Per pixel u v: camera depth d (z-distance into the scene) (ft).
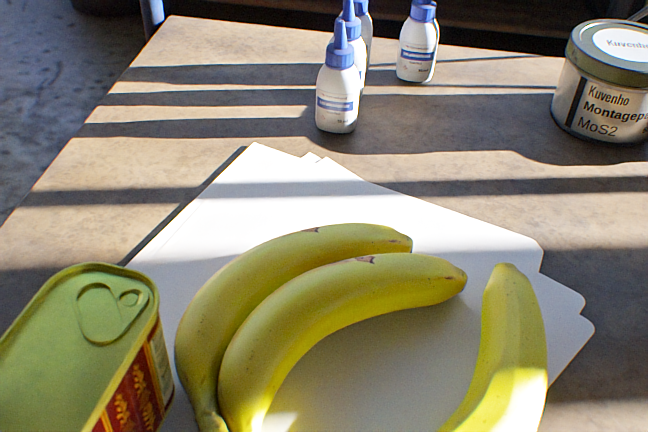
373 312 1.251
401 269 1.266
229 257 1.431
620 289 1.411
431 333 1.294
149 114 1.859
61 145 5.966
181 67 2.066
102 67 7.049
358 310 1.226
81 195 1.585
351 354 1.250
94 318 0.967
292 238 1.316
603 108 1.744
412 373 1.222
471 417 1.034
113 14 7.909
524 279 1.285
